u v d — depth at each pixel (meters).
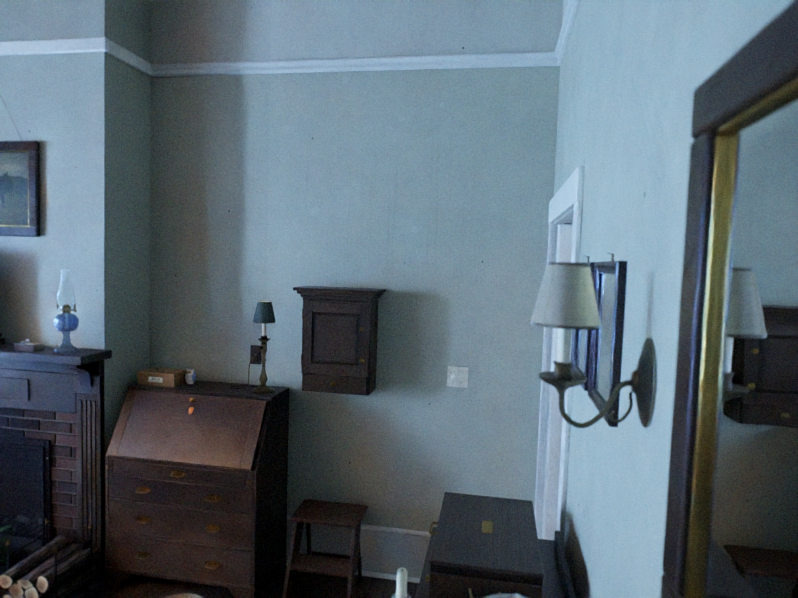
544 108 2.917
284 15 3.131
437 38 2.992
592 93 1.787
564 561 1.719
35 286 3.055
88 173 2.958
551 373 1.068
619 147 1.340
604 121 1.554
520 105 2.937
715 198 0.668
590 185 1.749
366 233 3.122
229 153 3.236
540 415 2.938
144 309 3.333
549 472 2.857
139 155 3.223
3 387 3.084
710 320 0.677
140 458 2.886
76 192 2.977
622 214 1.276
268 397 2.957
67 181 2.983
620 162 1.322
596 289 1.480
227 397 2.997
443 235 3.048
